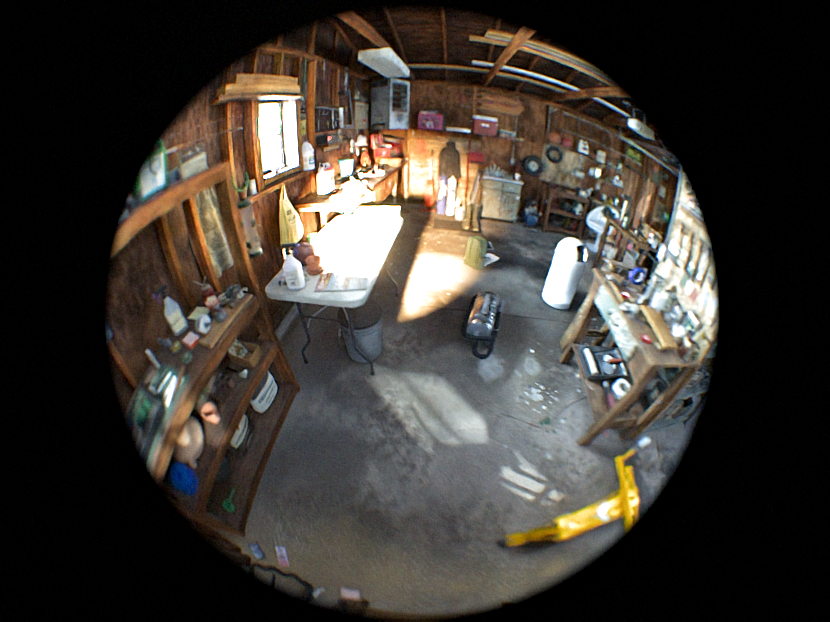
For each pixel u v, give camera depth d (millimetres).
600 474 1140
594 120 2903
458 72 2879
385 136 3784
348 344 1815
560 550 799
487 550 902
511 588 663
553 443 1385
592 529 843
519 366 1896
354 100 2683
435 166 4186
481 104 3300
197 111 718
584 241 4064
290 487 1149
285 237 1873
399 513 1101
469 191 4387
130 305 675
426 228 3893
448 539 977
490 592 668
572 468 1224
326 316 2291
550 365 1894
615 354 1576
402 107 3393
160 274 884
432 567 843
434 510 1116
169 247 862
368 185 2385
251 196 1449
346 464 1311
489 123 3308
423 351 2009
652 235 2016
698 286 784
